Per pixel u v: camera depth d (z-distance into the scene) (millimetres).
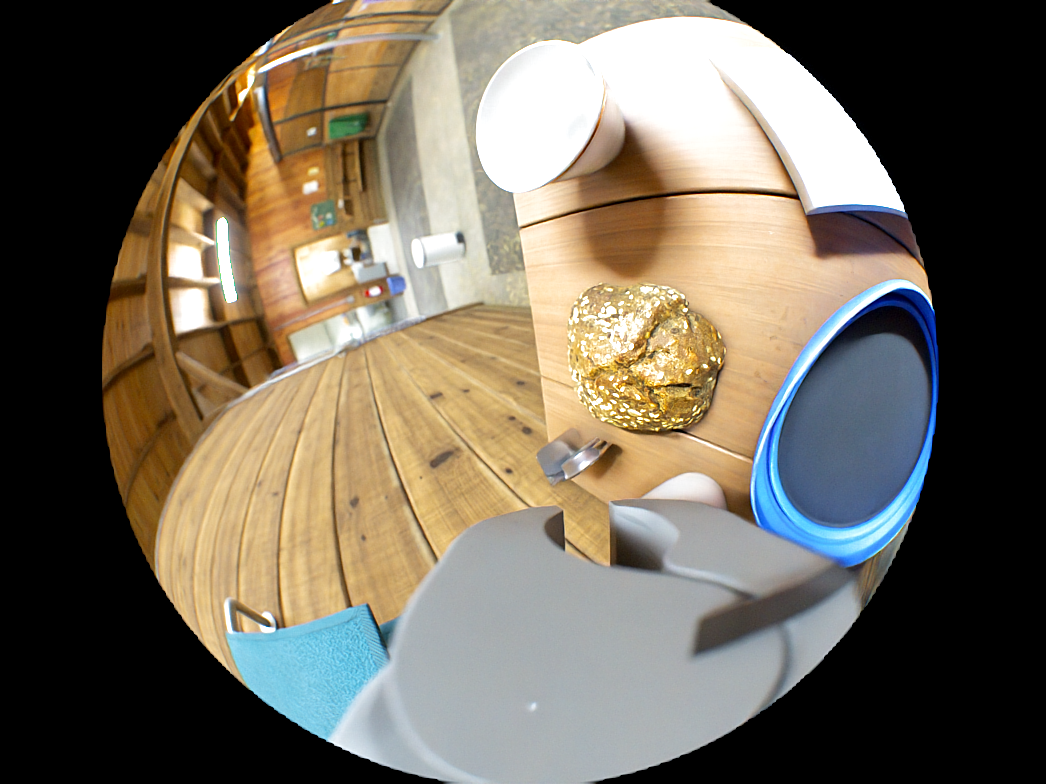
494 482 328
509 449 389
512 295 1726
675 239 105
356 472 368
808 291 55
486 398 557
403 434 467
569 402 244
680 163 79
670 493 121
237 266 2038
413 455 403
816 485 60
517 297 1688
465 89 1007
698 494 112
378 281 4280
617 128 69
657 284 127
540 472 333
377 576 193
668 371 113
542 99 85
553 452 231
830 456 52
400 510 291
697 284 107
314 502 293
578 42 360
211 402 1167
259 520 227
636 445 190
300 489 318
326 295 3785
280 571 154
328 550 214
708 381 110
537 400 514
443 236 1873
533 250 197
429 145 1724
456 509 290
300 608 116
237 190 1431
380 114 2211
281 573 152
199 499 193
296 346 4322
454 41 650
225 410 834
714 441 128
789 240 54
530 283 219
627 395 129
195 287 897
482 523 64
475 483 330
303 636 50
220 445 462
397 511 289
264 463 385
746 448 108
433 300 3247
